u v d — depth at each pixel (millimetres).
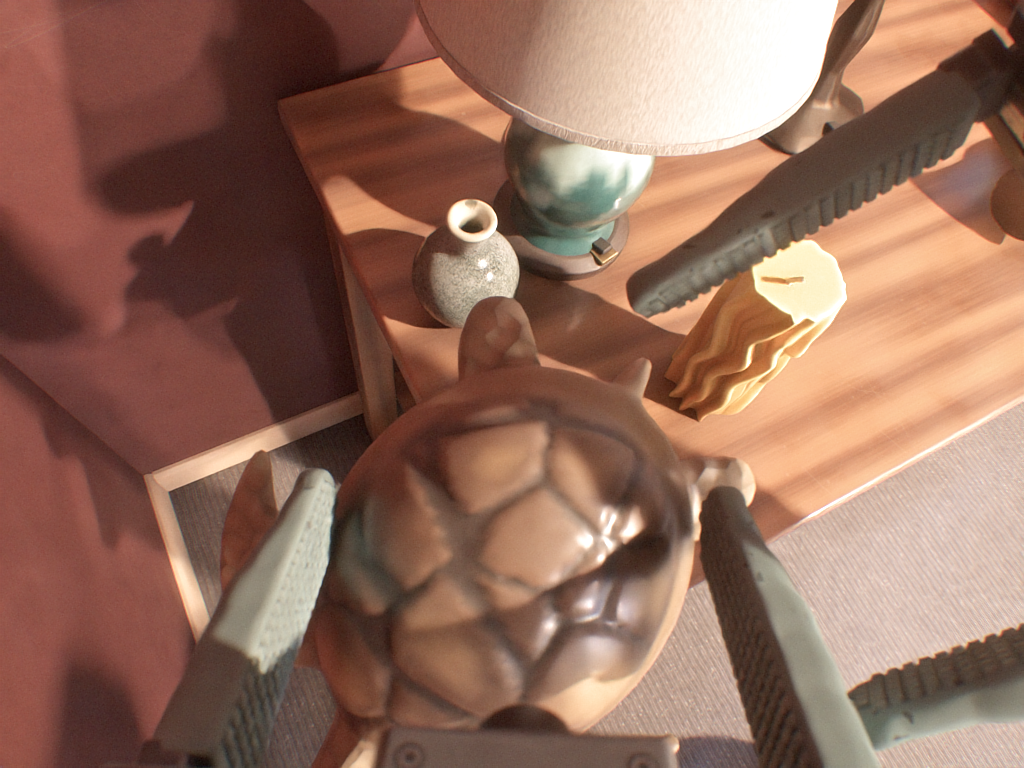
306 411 1227
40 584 628
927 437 544
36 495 698
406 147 611
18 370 786
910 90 134
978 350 585
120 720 675
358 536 168
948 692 125
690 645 1196
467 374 187
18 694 517
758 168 646
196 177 678
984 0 801
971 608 1275
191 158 656
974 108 130
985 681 123
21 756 488
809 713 115
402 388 1134
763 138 659
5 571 575
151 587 947
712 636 1206
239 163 688
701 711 1153
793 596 138
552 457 161
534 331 547
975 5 794
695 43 309
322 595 174
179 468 1165
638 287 156
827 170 140
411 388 529
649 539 165
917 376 567
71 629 653
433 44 366
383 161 602
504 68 339
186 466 1168
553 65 325
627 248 590
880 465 530
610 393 179
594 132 343
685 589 183
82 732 590
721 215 149
